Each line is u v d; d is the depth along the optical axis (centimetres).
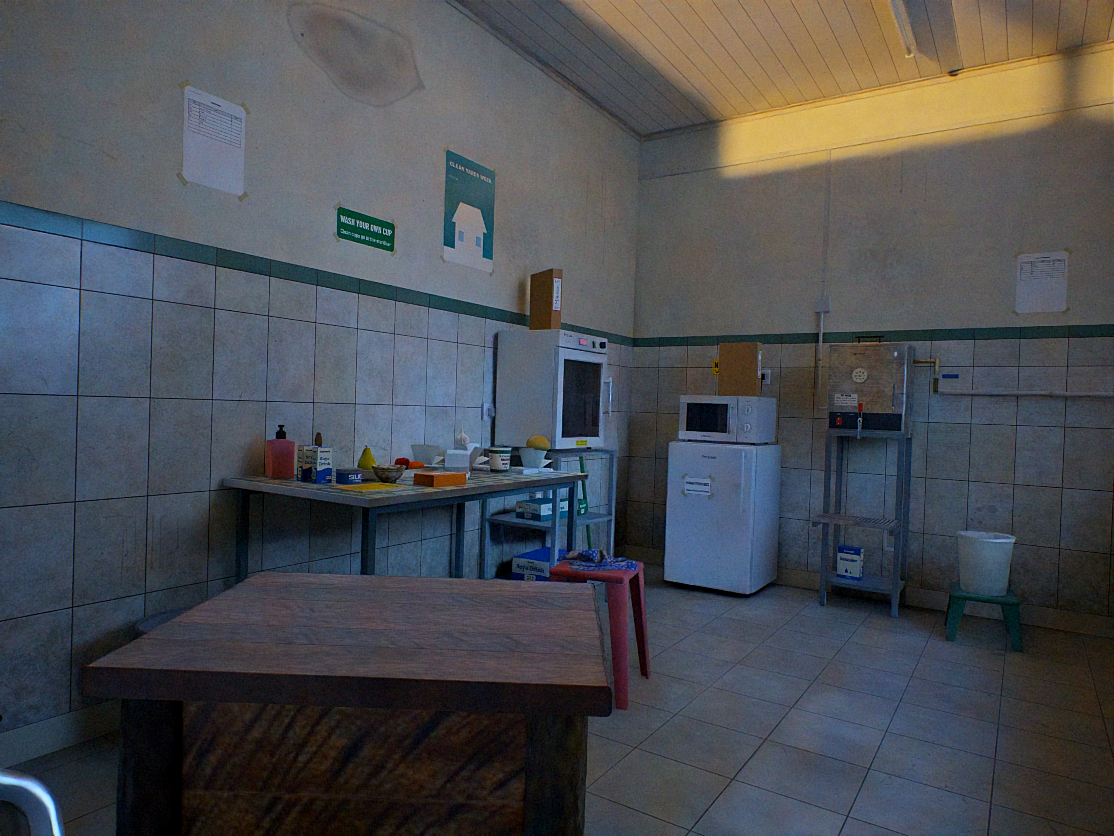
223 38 234.8
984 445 370.6
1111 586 341.6
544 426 338.7
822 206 416.8
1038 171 359.3
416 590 114.2
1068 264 352.2
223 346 237.8
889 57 365.9
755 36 349.9
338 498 206.3
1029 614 360.1
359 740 81.5
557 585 120.5
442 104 321.9
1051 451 354.9
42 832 56.1
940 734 230.4
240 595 108.0
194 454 230.8
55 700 199.9
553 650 88.1
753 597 395.2
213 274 234.0
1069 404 351.0
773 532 418.5
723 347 421.1
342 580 119.0
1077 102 349.6
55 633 199.3
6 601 189.4
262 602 104.7
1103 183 344.9
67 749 202.0
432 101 316.5
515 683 77.5
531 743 79.7
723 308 449.4
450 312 330.1
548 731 78.4
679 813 180.1
